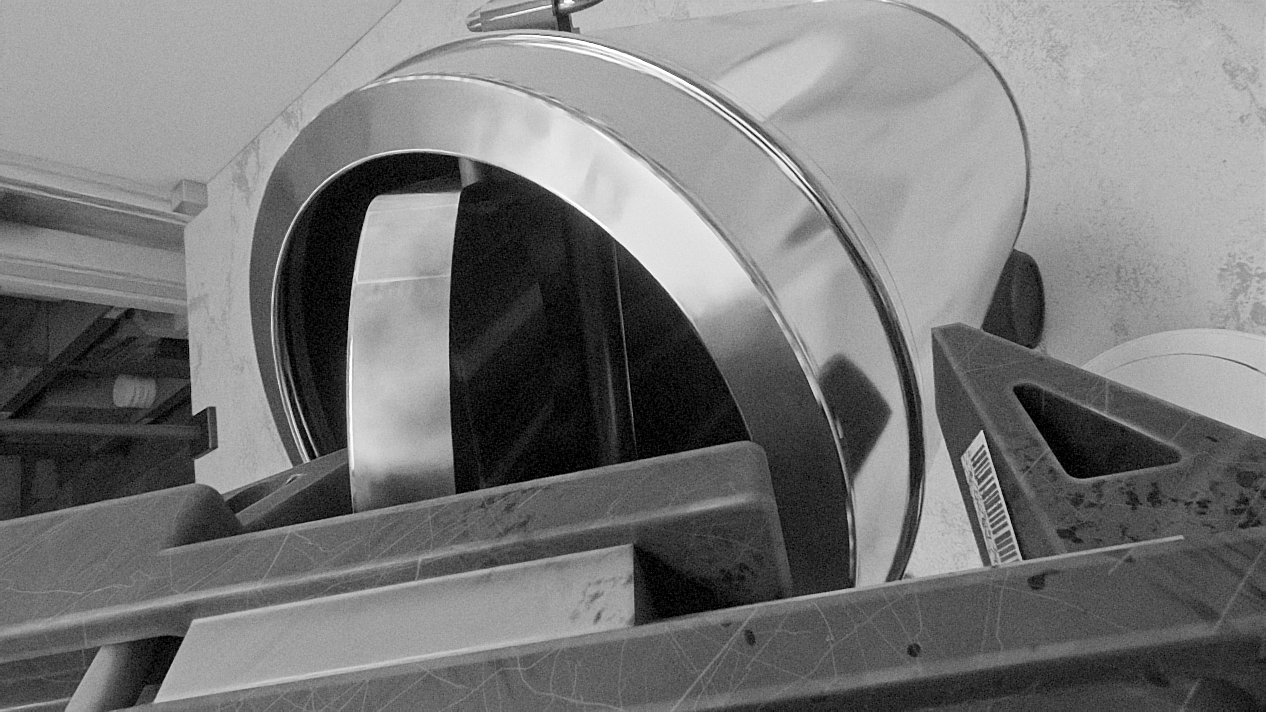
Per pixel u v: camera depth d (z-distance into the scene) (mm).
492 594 70
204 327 1245
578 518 71
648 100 124
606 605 66
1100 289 511
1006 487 100
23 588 82
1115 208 511
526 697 59
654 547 71
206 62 1052
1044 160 540
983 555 119
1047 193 536
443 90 126
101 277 1650
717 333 113
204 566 78
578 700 58
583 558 71
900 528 135
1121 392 102
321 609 74
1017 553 100
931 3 599
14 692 86
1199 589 53
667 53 147
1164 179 497
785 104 148
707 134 123
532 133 119
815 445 113
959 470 123
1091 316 513
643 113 121
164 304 1783
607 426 163
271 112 1167
